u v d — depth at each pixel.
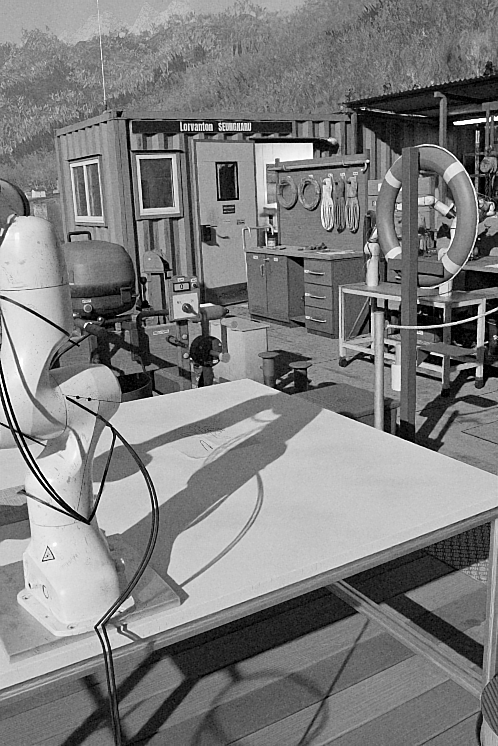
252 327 5.280
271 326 7.725
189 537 1.441
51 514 1.154
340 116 9.864
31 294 1.070
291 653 2.281
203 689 2.130
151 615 1.176
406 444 1.900
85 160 9.272
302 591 1.335
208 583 1.268
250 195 9.202
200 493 1.650
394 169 3.696
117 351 2.852
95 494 1.669
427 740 1.897
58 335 1.101
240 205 9.099
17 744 1.933
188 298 2.889
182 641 2.369
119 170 8.404
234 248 9.131
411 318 3.684
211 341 3.140
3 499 1.658
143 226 8.697
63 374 1.150
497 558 1.647
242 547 1.391
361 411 2.926
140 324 3.083
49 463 1.162
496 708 1.529
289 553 1.360
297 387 4.831
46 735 1.964
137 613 1.160
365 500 1.574
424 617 2.438
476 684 1.776
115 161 8.396
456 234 3.412
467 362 5.122
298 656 2.265
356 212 7.002
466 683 1.815
